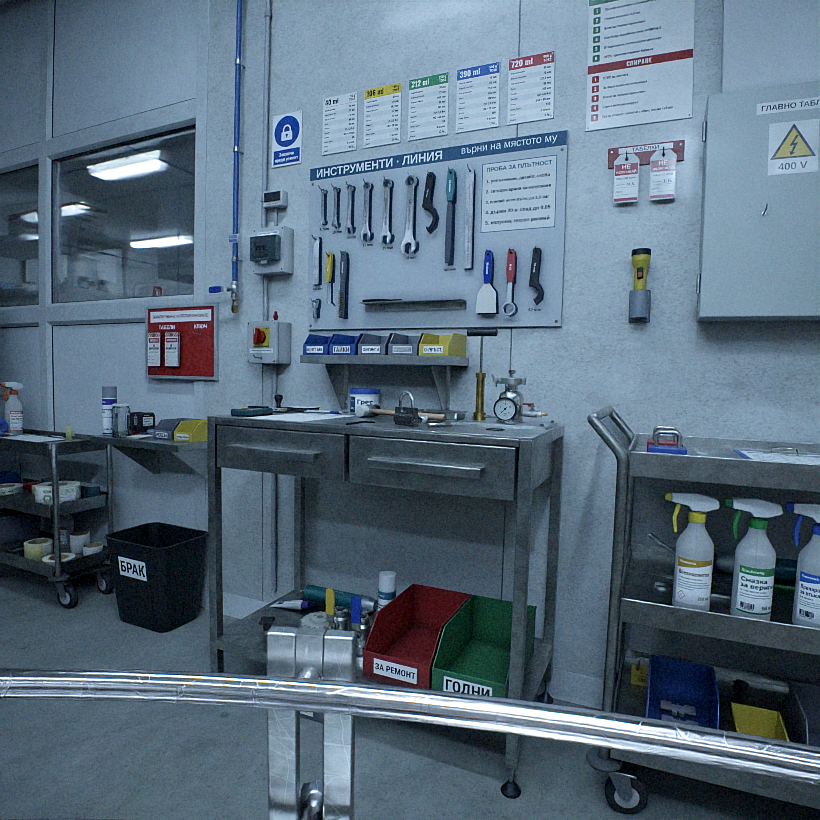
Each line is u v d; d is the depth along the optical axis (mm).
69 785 1332
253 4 2137
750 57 1414
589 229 1676
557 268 1710
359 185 1975
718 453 1389
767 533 1525
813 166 1322
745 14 1411
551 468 1678
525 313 1759
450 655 1578
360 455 1475
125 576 2196
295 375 2148
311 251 2073
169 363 2376
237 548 2320
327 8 2002
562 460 1711
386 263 1948
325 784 188
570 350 1720
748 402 1528
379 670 1519
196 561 2262
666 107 1564
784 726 1200
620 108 1614
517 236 1755
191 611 2273
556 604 1782
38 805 1260
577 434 1726
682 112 1547
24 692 169
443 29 1826
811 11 1350
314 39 2032
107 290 3073
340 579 2117
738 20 1419
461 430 1425
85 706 1663
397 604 1726
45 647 2010
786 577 1397
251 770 1421
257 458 1617
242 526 2302
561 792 1367
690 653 1624
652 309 1617
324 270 2054
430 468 1357
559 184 1692
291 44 2074
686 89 1539
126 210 5373
